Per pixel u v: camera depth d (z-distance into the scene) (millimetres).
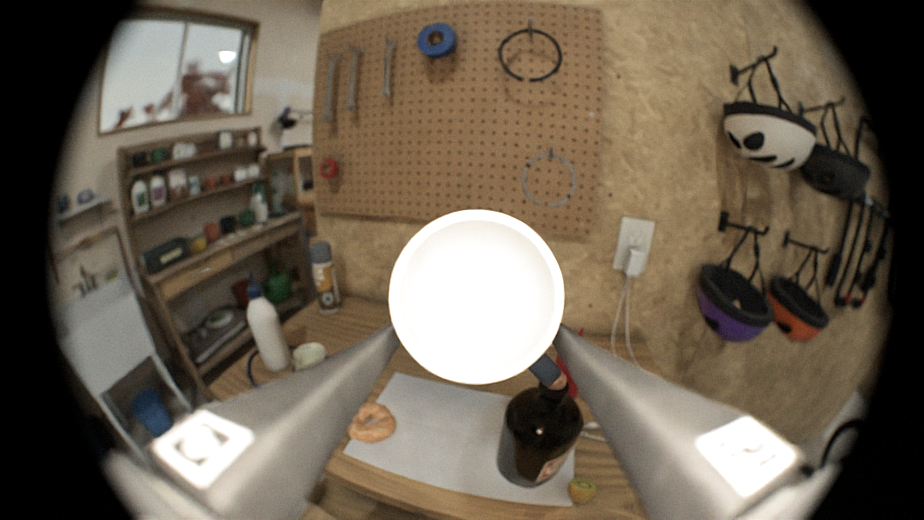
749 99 409
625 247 645
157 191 964
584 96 532
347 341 674
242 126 1667
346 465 362
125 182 699
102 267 659
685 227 589
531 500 325
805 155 244
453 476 369
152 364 1014
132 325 653
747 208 515
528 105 570
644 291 675
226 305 1694
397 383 560
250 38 1436
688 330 676
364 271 855
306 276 2111
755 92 393
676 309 666
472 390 556
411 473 367
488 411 504
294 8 1641
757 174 473
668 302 666
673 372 734
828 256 430
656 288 663
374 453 394
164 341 1103
